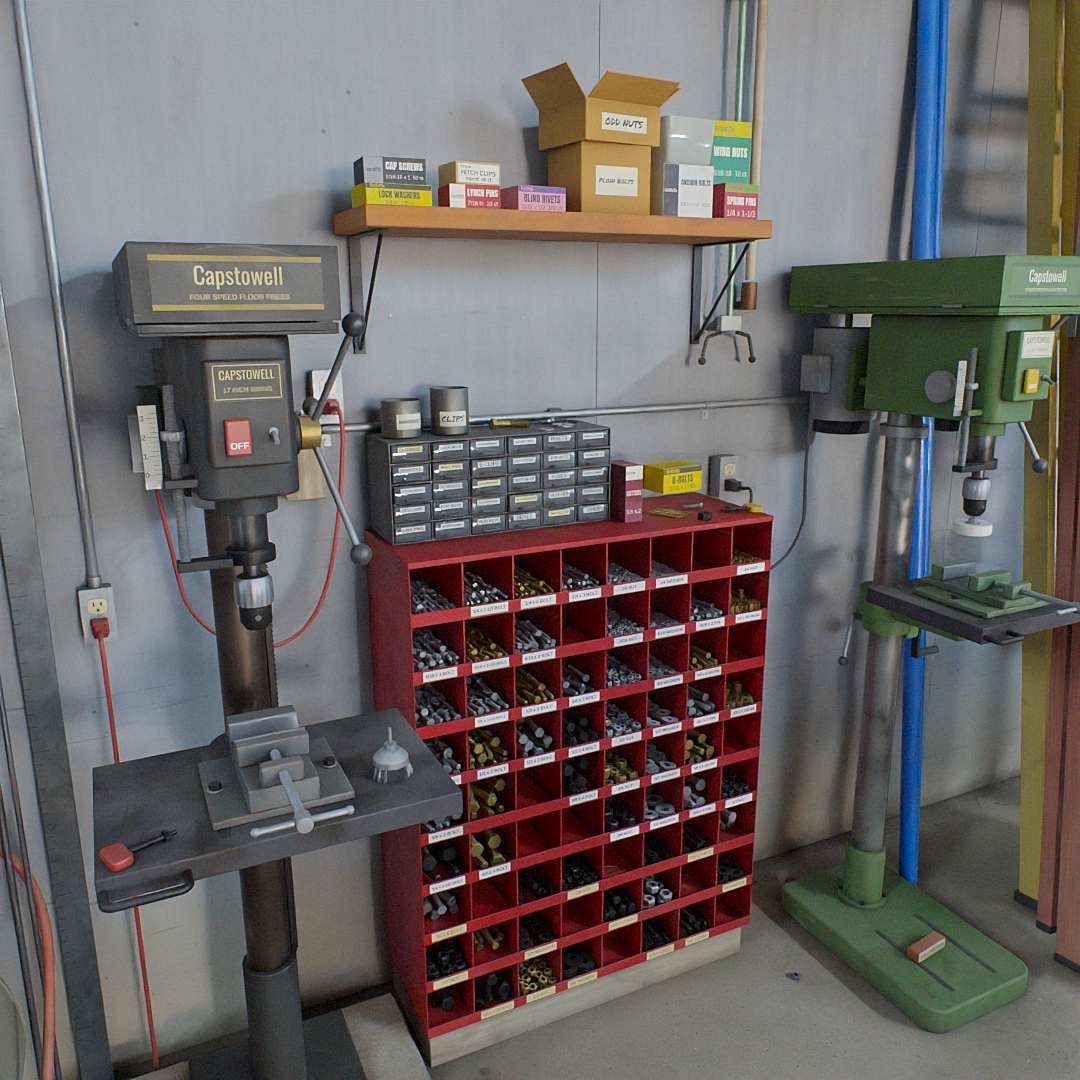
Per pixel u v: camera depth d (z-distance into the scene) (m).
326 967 2.168
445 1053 2.020
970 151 2.493
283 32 1.698
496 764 1.891
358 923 2.180
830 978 2.272
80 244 1.630
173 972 2.003
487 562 1.929
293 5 1.696
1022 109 2.543
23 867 1.611
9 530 1.638
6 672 1.728
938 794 3.041
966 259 1.824
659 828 2.254
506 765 1.901
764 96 2.174
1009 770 3.185
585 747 1.980
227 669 1.559
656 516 2.069
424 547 1.818
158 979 1.992
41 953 1.634
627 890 2.213
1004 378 1.863
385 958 2.234
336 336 1.860
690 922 2.296
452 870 1.928
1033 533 2.386
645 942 2.245
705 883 2.291
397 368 1.929
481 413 2.035
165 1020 2.019
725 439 2.343
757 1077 1.983
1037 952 2.358
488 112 1.896
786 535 2.503
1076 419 2.200
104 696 1.815
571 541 1.857
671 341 2.209
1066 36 2.195
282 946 1.711
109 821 1.299
